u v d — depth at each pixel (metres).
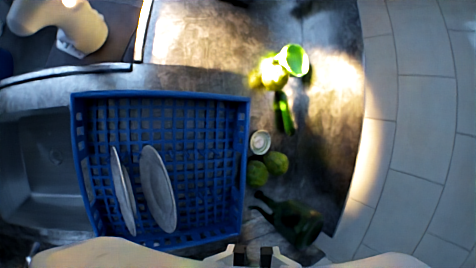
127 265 0.056
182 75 0.462
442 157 0.211
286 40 0.602
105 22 0.378
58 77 0.281
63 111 0.480
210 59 0.488
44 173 0.459
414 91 0.280
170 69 0.442
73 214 0.443
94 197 0.385
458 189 0.152
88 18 0.253
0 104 0.155
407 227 0.287
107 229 0.421
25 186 0.374
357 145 0.467
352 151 0.486
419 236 0.240
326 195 0.584
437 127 0.225
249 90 0.573
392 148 0.367
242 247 0.112
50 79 0.266
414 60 0.255
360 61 0.418
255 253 0.603
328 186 0.578
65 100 0.310
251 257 0.580
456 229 0.127
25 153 0.384
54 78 0.274
